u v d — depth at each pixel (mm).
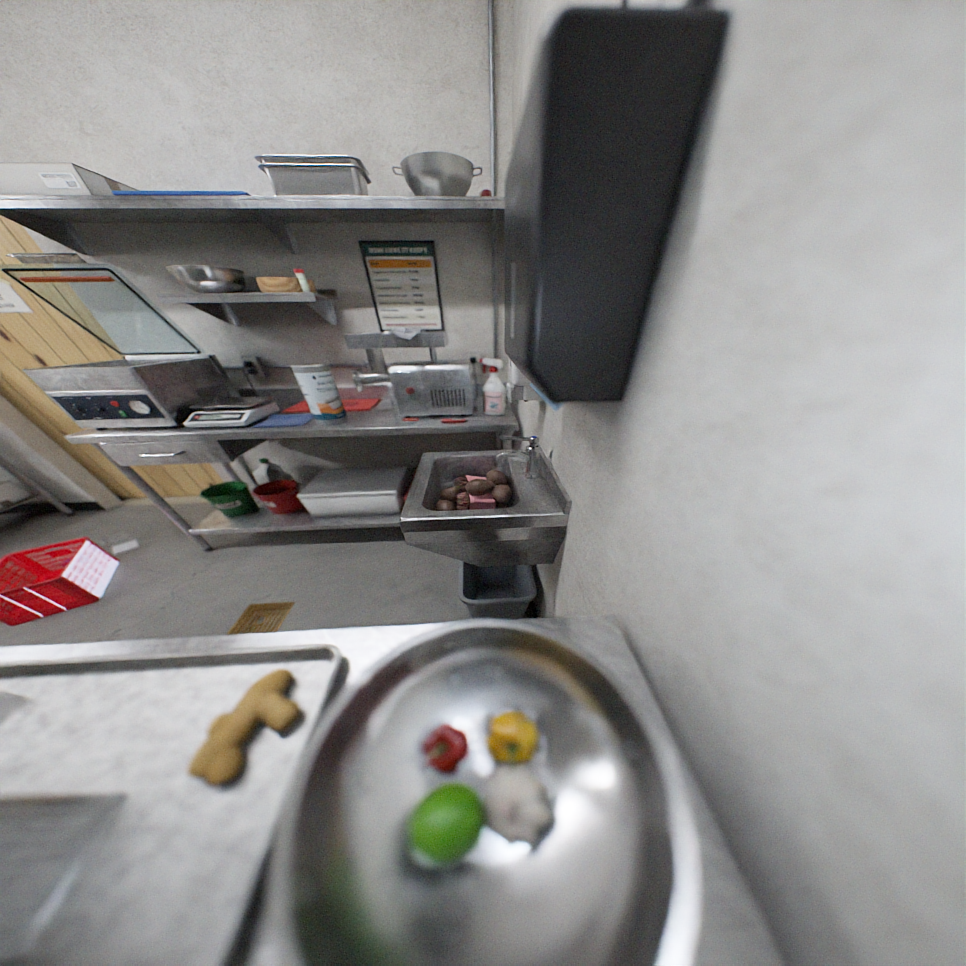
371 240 1282
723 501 250
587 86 229
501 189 1201
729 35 218
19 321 1519
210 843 243
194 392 1335
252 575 1578
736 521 239
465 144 1118
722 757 270
